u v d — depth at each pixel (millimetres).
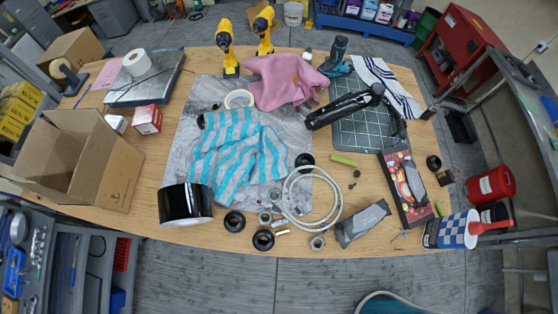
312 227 500
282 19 2300
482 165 1554
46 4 1670
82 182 321
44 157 389
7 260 400
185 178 542
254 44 2070
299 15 2080
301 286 1204
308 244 483
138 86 609
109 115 580
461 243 333
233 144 567
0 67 1132
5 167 442
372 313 937
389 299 1128
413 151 587
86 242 698
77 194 308
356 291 1182
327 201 525
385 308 930
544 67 798
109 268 836
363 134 601
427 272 1202
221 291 1182
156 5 2092
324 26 2261
